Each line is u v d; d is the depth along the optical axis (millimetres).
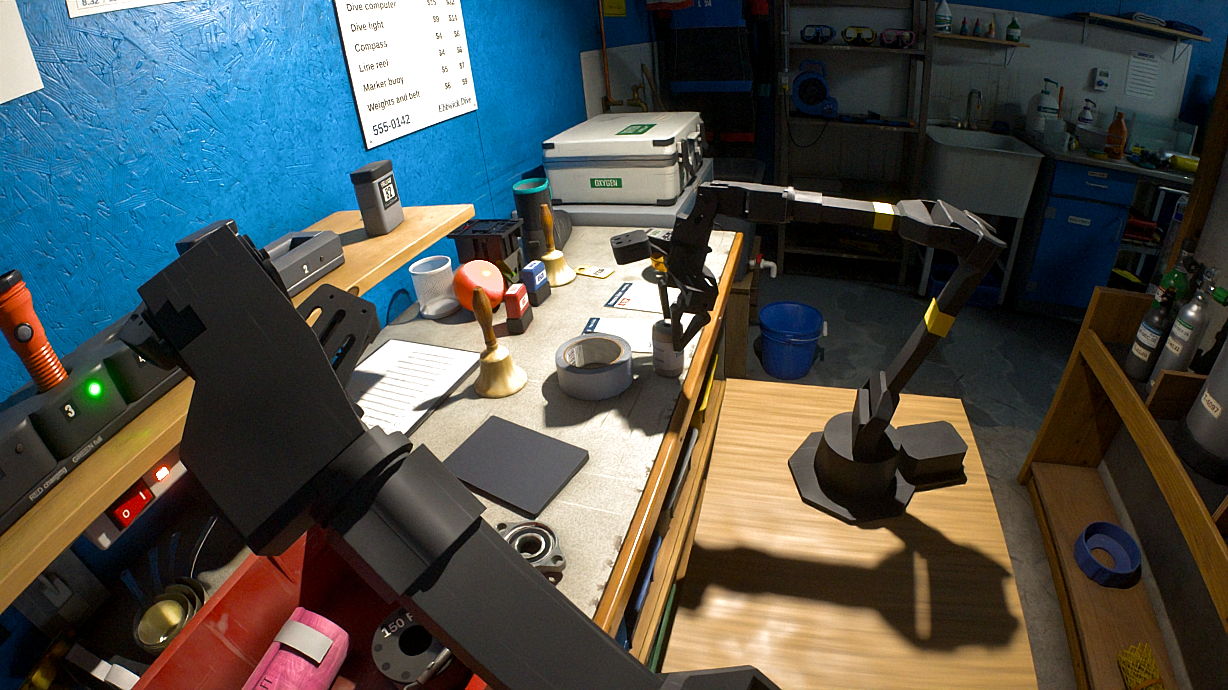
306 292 570
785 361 2209
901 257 2827
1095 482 1412
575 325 951
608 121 1550
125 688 362
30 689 333
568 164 1358
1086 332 1254
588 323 947
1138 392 1038
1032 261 2379
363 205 682
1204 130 1908
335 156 842
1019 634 555
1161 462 856
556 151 1351
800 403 1003
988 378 2115
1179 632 884
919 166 2498
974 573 646
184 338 168
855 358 2349
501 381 794
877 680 554
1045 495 1418
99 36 431
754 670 209
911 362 678
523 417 752
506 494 623
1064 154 2011
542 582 192
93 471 332
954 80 2501
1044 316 2483
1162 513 1067
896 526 739
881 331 2512
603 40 1835
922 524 733
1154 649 926
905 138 2756
